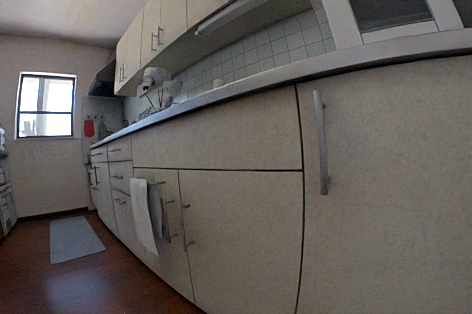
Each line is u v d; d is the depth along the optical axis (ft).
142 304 2.222
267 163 1.244
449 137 0.503
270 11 2.737
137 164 2.727
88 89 7.447
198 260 1.846
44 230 4.591
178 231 2.061
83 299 2.100
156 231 2.221
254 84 1.190
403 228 0.666
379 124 0.758
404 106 0.658
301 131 1.103
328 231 0.965
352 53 0.755
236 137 1.413
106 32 6.737
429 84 0.549
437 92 0.525
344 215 0.902
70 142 6.867
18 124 5.312
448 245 0.475
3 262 2.369
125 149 3.077
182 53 4.140
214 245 1.654
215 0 2.632
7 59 4.529
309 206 1.051
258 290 1.324
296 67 0.982
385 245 0.726
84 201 7.170
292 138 1.112
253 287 1.359
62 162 6.573
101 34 6.777
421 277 0.551
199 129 1.695
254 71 3.533
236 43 3.771
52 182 6.191
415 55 0.546
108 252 3.787
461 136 0.456
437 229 0.533
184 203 1.930
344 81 0.863
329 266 0.946
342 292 0.868
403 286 0.614
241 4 2.406
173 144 1.999
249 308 1.392
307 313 1.019
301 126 1.111
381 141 0.757
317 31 2.579
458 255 0.423
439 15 0.685
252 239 1.355
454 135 0.483
